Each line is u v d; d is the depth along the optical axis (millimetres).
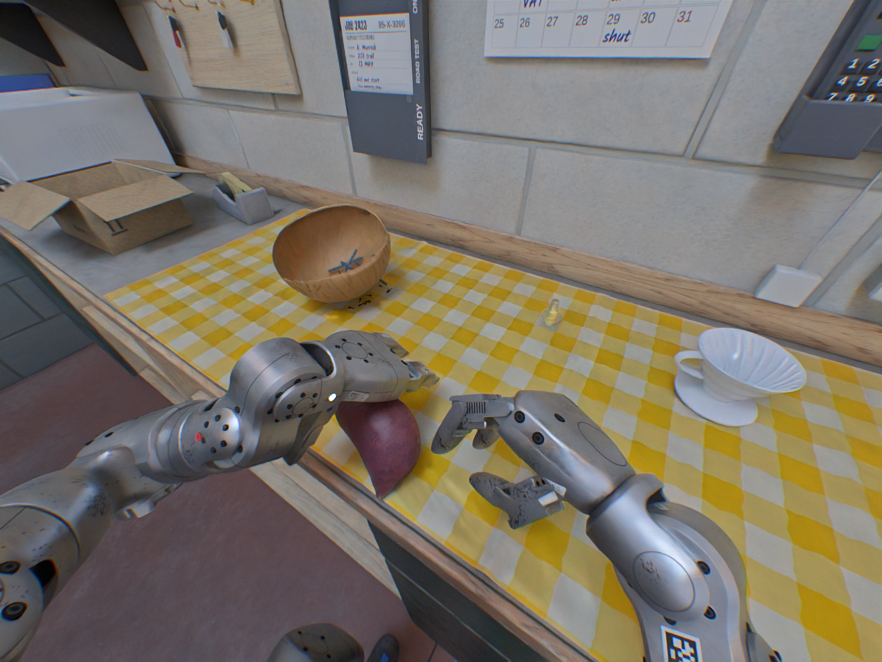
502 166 610
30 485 205
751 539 313
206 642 922
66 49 1235
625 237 565
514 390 449
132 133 1031
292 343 252
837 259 441
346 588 1006
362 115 646
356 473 367
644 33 412
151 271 702
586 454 206
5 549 161
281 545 1095
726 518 327
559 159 551
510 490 257
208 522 1152
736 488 348
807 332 489
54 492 203
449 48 545
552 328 541
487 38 503
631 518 183
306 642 424
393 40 541
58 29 1184
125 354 1467
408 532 324
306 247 630
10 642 132
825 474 357
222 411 235
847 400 426
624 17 414
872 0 302
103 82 1227
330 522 1046
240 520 1154
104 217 664
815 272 456
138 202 712
